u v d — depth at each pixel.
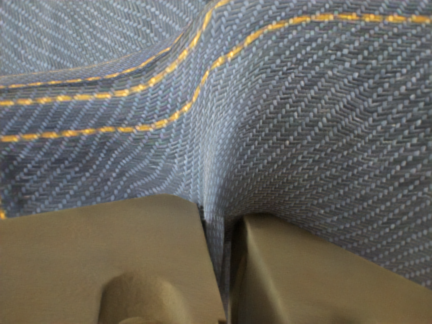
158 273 0.102
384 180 0.134
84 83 0.143
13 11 0.171
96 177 0.145
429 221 0.137
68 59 0.167
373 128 0.131
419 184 0.134
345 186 0.135
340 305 0.105
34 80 0.147
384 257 0.141
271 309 0.106
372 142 0.132
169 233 0.119
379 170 0.133
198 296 0.098
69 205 0.144
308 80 0.129
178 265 0.107
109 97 0.142
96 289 0.093
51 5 0.166
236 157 0.129
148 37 0.155
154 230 0.119
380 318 0.103
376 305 0.108
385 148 0.132
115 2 0.158
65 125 0.144
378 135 0.131
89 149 0.144
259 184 0.133
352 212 0.137
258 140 0.129
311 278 0.113
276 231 0.133
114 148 0.144
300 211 0.139
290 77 0.129
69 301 0.088
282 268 0.115
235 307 0.132
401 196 0.135
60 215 0.117
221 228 0.131
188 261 0.109
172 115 0.138
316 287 0.110
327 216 0.138
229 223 0.139
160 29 0.153
